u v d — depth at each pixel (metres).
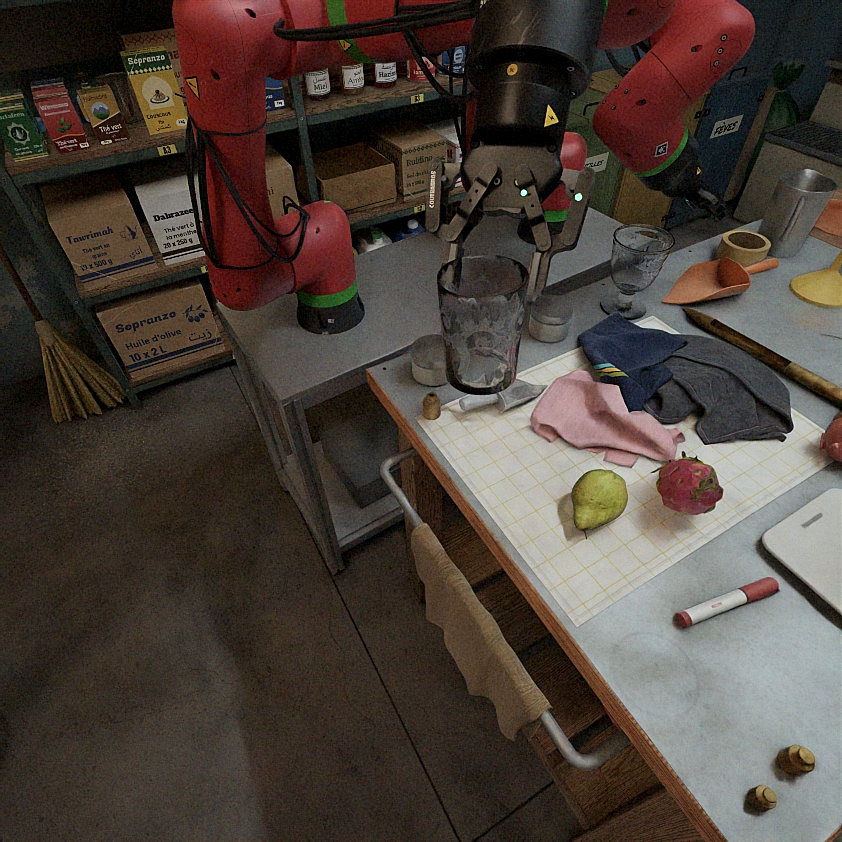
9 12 1.549
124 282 1.781
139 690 1.380
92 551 1.664
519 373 0.936
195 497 1.796
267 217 0.870
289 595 1.548
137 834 1.174
